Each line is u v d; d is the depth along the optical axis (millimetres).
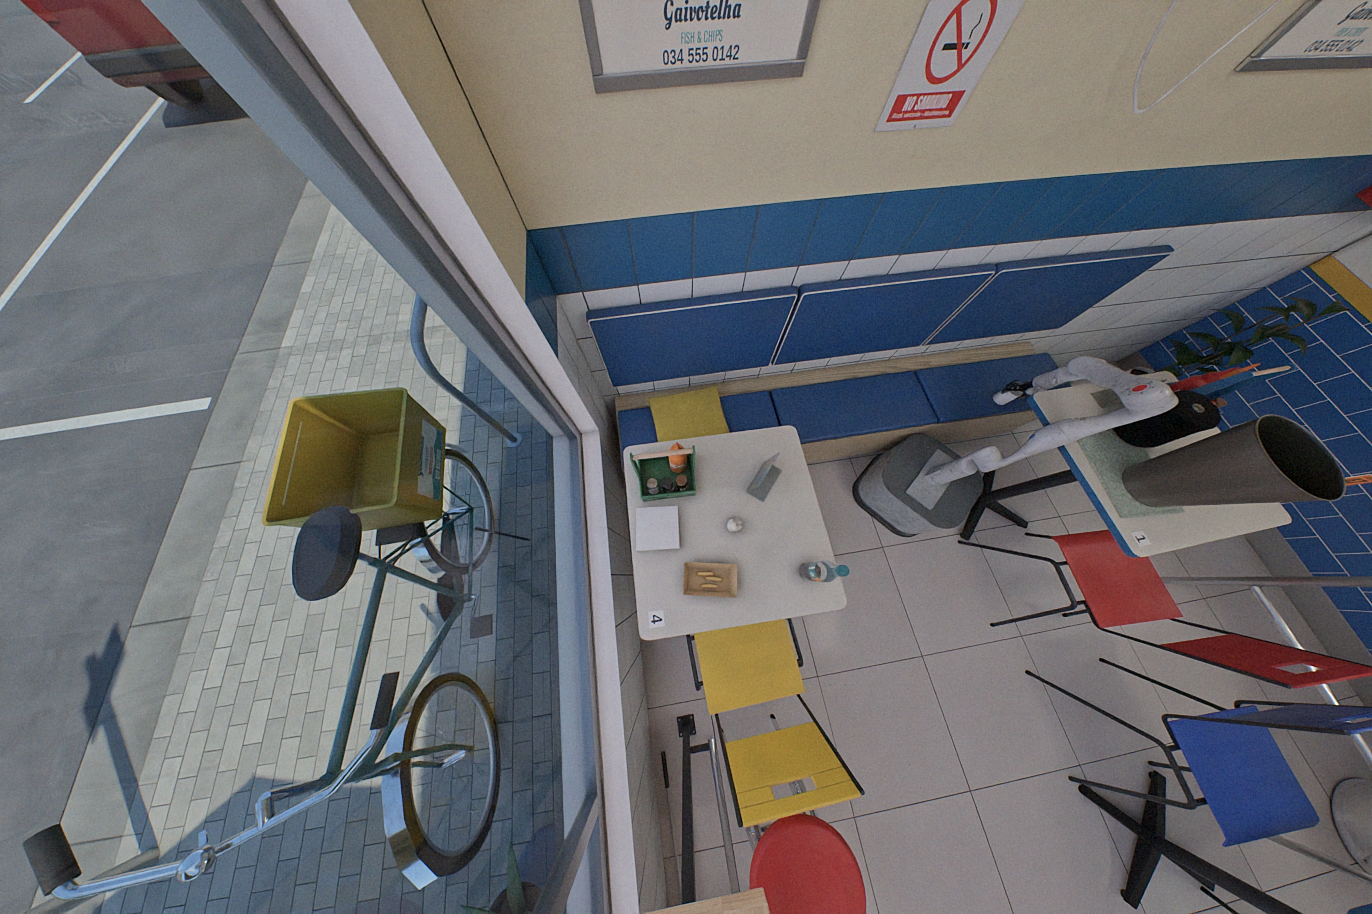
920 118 716
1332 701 1047
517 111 614
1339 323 1390
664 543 982
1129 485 1044
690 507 1045
